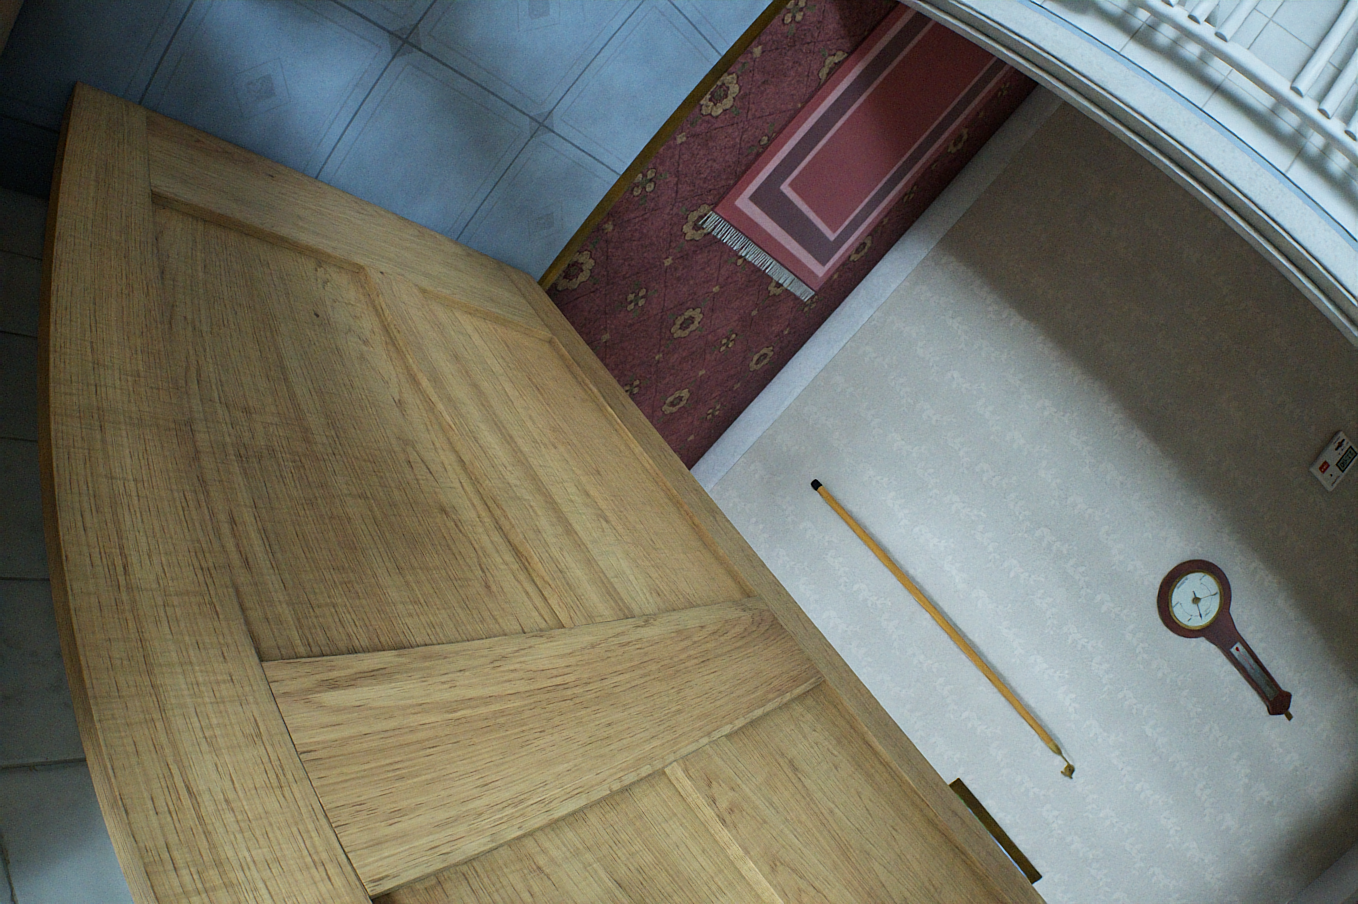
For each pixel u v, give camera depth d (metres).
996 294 2.036
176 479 0.370
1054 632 1.854
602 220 1.361
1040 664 1.862
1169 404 1.748
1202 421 1.693
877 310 2.226
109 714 0.237
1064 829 1.746
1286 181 0.703
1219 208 0.794
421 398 0.713
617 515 0.846
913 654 2.058
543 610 0.594
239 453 0.451
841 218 1.879
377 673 0.391
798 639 0.907
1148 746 1.663
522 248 1.286
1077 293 1.909
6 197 0.569
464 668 0.451
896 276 2.187
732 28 1.174
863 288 2.240
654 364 1.863
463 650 0.464
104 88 0.599
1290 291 1.567
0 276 0.504
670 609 0.759
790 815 0.600
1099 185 1.887
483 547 0.600
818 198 1.742
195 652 0.301
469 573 0.558
